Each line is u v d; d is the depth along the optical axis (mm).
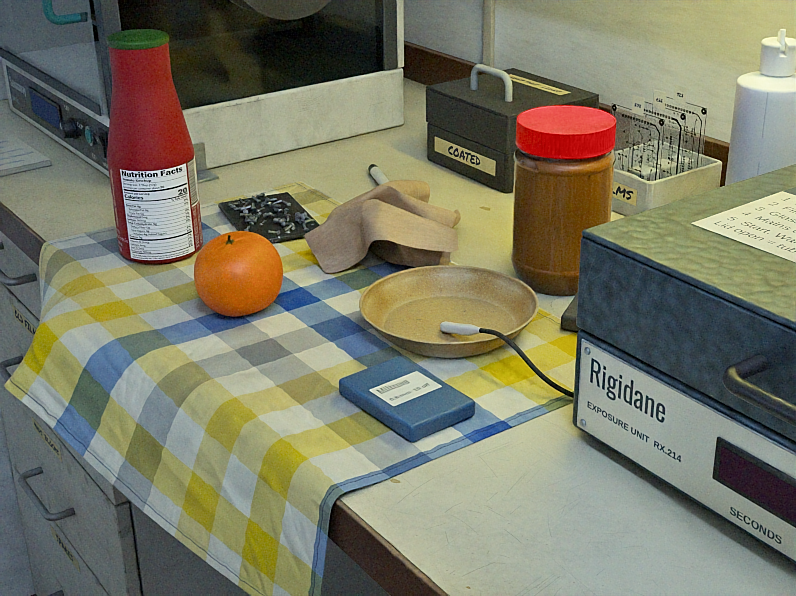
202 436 881
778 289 677
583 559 708
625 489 772
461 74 1588
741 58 1215
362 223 1056
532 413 858
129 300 1040
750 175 996
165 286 1067
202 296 990
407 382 871
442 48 1631
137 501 937
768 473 679
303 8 1274
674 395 729
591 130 976
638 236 751
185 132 1085
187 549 1472
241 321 1000
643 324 738
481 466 799
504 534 731
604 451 813
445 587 687
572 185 982
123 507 1396
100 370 956
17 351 1584
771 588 682
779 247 730
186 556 1475
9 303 1551
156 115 1056
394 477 789
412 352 938
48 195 1288
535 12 1455
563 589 684
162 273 1092
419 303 1015
